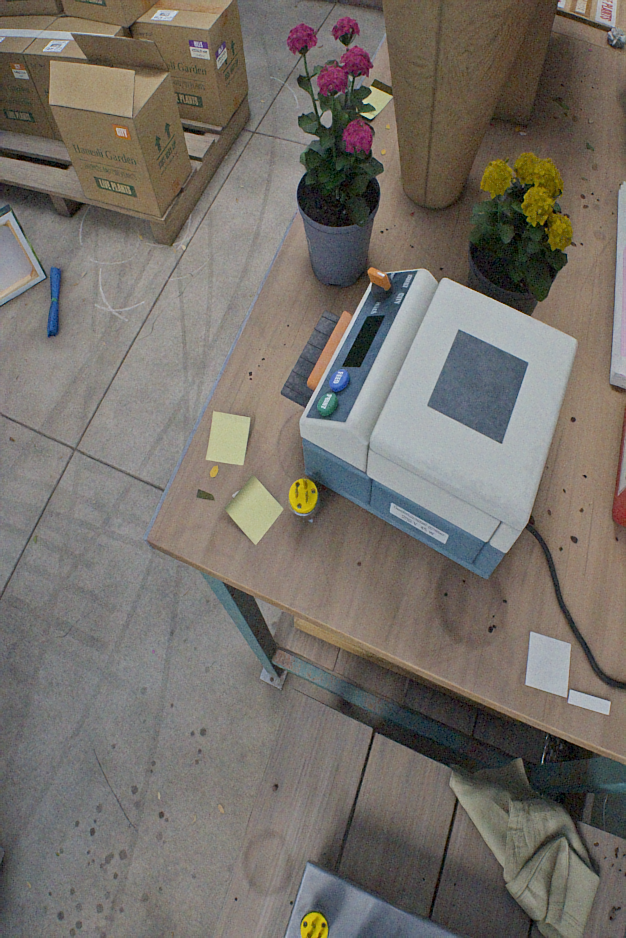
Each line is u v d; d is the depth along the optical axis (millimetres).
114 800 1309
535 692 535
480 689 539
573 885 678
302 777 765
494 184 531
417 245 785
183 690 1414
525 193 582
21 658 1458
